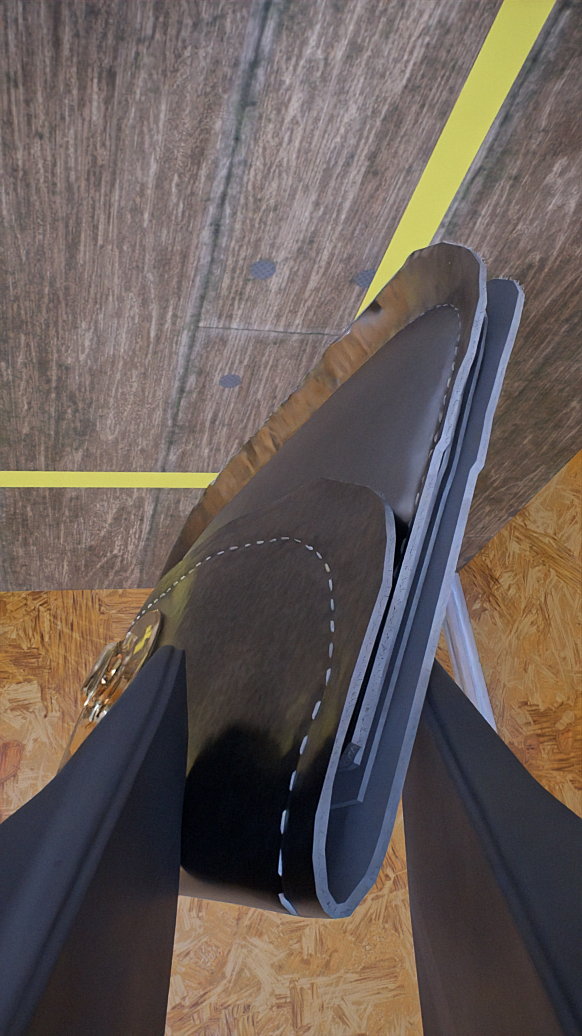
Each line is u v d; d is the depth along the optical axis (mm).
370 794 74
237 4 276
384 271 401
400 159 343
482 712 711
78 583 679
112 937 59
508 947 51
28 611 671
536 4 289
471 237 389
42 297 386
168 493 567
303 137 327
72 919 50
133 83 297
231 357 445
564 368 496
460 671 725
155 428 495
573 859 55
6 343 411
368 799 74
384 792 72
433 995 73
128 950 64
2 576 648
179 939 581
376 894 630
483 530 693
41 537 599
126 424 488
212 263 382
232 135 322
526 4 288
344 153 337
